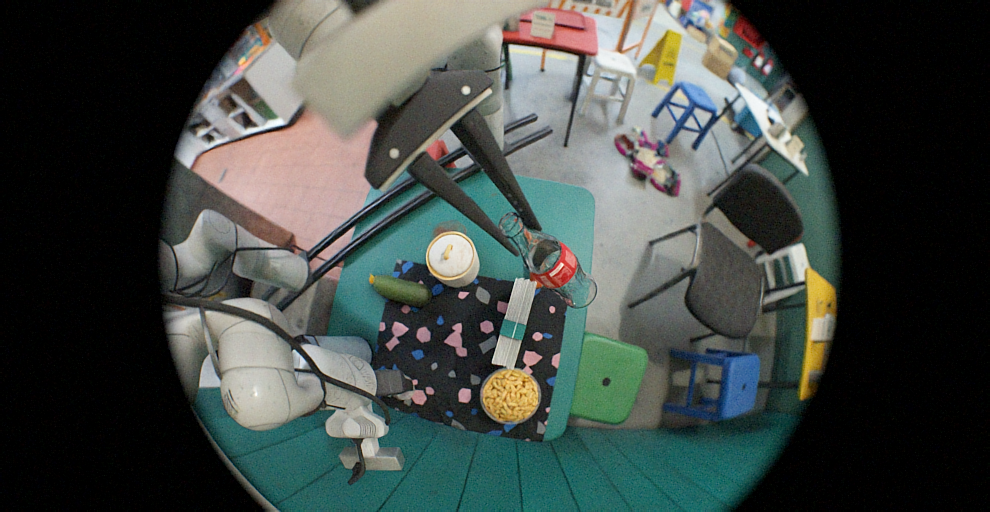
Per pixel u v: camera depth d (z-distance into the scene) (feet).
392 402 1.467
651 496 1.273
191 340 0.212
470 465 1.877
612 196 4.508
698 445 2.200
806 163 2.493
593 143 4.895
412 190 1.929
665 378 3.505
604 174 4.656
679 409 2.897
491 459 2.032
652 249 4.187
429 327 1.621
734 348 3.515
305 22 0.209
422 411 1.452
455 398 1.482
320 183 4.847
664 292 3.950
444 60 4.685
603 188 4.561
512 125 2.017
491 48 0.956
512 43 2.898
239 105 4.498
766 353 3.357
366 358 1.434
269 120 5.527
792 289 2.587
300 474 0.839
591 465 2.046
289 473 0.779
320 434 1.437
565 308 1.637
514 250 0.740
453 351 1.574
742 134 5.325
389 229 1.837
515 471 1.850
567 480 1.731
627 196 4.508
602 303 3.946
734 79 6.032
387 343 1.591
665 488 1.350
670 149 4.901
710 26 6.409
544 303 1.651
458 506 1.205
